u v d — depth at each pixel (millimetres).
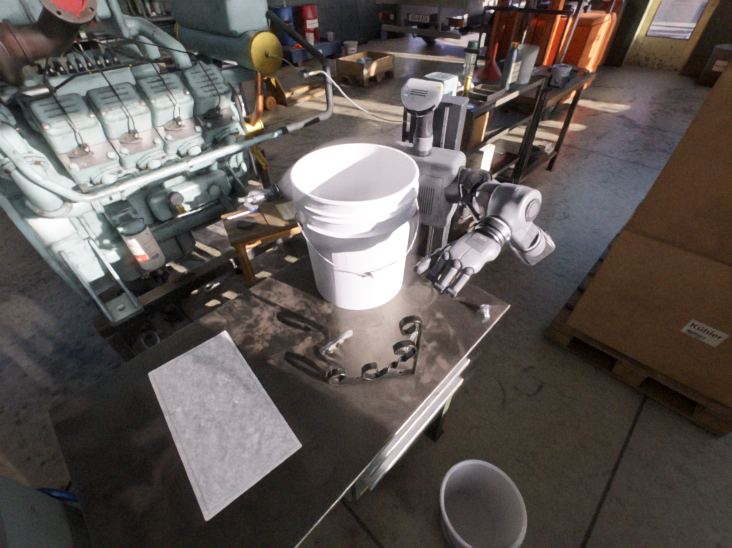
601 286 1583
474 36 8598
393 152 894
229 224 1496
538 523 1313
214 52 1701
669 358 1536
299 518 610
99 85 1441
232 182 1893
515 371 1786
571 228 2674
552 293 2180
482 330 899
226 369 830
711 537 1269
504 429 1572
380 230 775
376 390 784
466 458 1487
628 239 1404
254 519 610
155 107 1258
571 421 1591
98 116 1198
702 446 1498
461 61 6726
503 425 1586
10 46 1073
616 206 2882
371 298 935
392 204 744
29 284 2364
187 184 1677
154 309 1559
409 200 773
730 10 4978
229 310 972
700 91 5020
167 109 1287
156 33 1460
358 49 7805
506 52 4108
